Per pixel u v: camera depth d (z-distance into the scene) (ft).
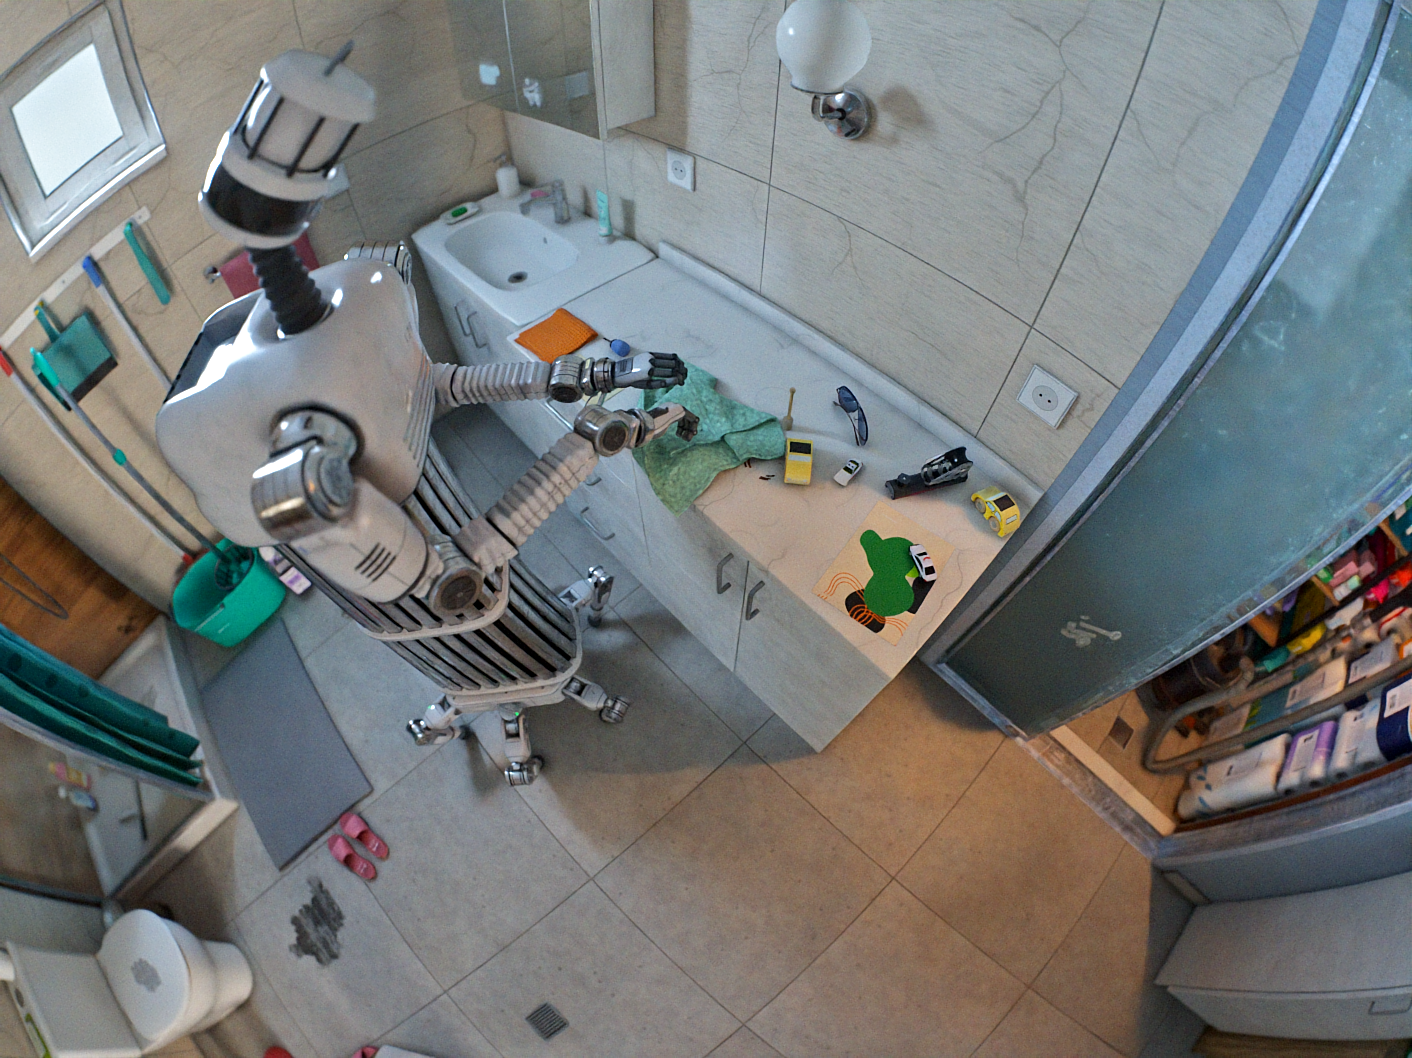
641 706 5.605
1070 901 4.570
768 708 5.656
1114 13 1.401
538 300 4.495
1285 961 2.524
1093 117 1.837
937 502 3.575
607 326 4.319
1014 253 2.639
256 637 5.560
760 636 4.282
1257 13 0.929
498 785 5.080
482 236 5.446
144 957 2.301
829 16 1.967
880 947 4.426
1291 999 2.116
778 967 4.326
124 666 4.786
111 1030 1.570
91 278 2.591
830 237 3.483
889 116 2.583
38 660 2.314
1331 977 1.883
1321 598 4.375
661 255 4.816
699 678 5.788
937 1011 4.051
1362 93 0.804
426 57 3.959
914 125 2.524
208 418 1.595
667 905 4.605
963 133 2.368
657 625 6.066
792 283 4.017
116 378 3.436
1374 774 2.437
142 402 3.840
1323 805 2.781
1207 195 1.674
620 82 3.311
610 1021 3.958
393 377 2.061
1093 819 5.023
